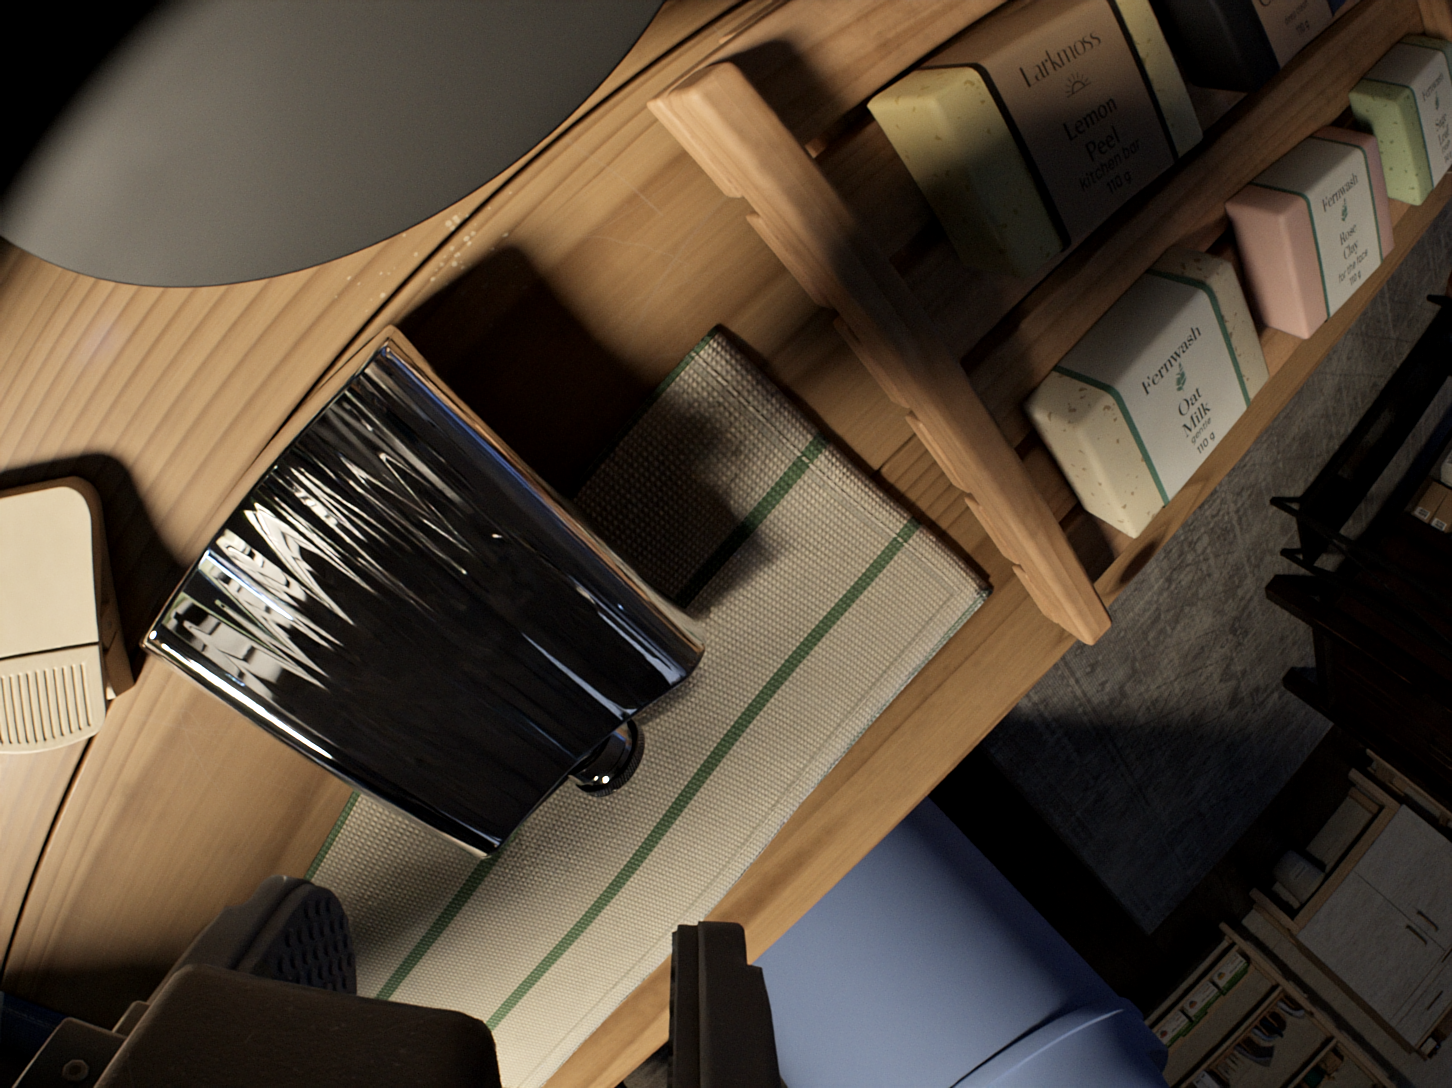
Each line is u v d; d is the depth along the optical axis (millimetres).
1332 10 179
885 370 211
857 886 1128
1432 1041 2749
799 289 214
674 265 194
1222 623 2086
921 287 208
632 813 279
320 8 64
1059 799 2098
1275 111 227
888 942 1055
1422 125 230
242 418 158
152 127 64
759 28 149
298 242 90
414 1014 58
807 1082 1045
